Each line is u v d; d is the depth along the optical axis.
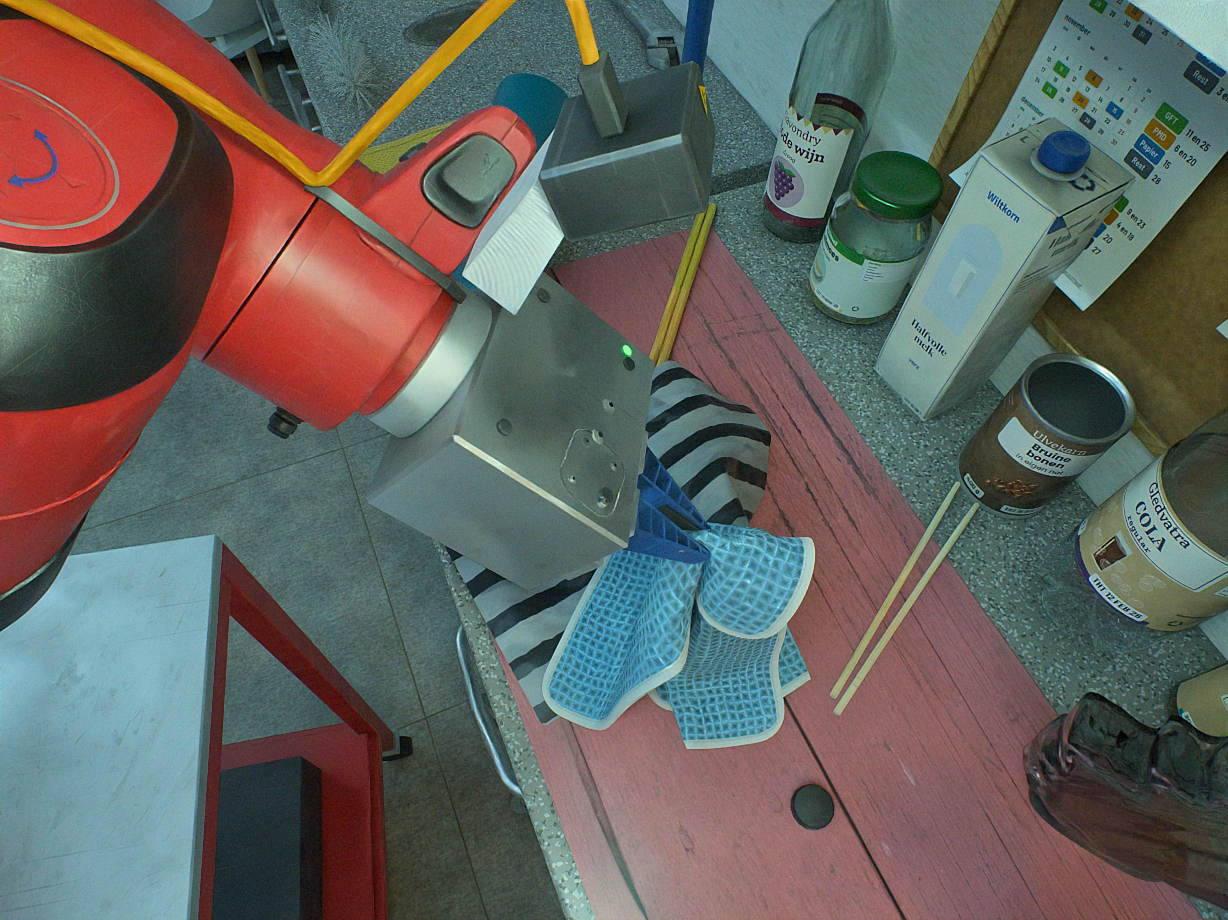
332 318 0.240
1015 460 0.552
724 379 0.658
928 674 0.532
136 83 0.187
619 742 0.500
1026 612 0.561
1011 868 0.472
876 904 0.459
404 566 1.536
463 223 0.256
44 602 0.614
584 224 0.216
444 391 0.274
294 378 0.250
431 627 1.473
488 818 1.306
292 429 0.284
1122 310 0.530
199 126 0.194
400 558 1.544
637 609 0.531
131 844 0.529
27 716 0.569
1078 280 0.527
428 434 0.274
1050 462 0.534
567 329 0.316
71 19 0.170
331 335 0.242
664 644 0.388
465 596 0.549
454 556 0.561
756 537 0.374
